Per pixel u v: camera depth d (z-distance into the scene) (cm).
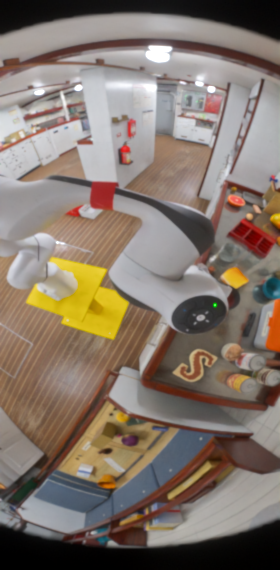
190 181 243.2
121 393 66.4
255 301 68.4
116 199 20.1
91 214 198.5
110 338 147.1
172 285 21.8
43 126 256.4
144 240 22.4
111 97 88.7
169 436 80.3
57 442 98.9
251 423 44.2
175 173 254.7
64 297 86.9
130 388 78.5
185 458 46.7
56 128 241.9
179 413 56.8
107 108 99.9
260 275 73.7
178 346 62.4
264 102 32.0
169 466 47.1
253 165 80.7
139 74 74.0
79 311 83.8
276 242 82.2
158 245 21.5
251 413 49.5
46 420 111.2
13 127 195.7
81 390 127.6
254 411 49.0
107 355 141.9
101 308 156.5
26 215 19.4
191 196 224.8
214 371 57.1
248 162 80.4
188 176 250.6
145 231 22.6
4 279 176.7
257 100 32.9
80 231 200.3
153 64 37.1
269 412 41.0
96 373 134.9
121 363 138.6
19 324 154.4
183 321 20.4
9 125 184.0
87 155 175.0
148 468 55.1
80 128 293.0
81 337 149.2
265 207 89.9
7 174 238.1
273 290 69.6
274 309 55.9
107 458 70.5
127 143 155.6
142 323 153.5
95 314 156.7
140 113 142.2
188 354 60.8
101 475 59.6
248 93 52.4
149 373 55.0
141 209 20.7
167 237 20.9
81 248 189.5
